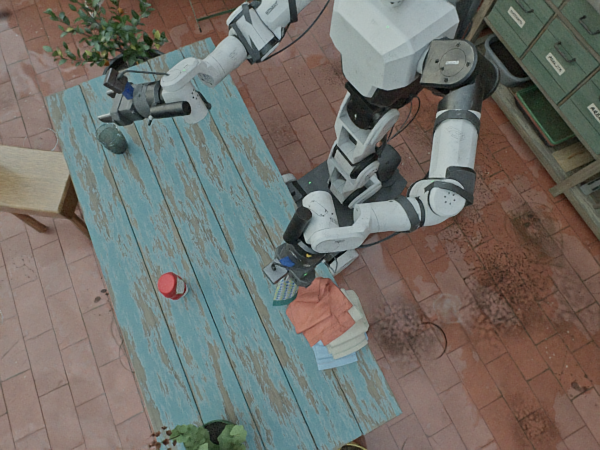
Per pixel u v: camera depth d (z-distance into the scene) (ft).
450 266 6.819
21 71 7.918
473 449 5.912
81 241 6.811
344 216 6.479
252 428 3.731
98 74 7.939
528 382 6.238
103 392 6.048
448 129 2.595
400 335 6.425
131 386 6.086
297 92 7.912
